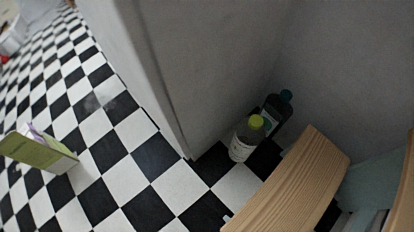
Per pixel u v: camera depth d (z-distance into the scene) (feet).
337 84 1.190
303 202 1.105
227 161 2.014
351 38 0.870
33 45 3.913
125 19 0.407
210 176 1.932
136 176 1.939
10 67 3.486
